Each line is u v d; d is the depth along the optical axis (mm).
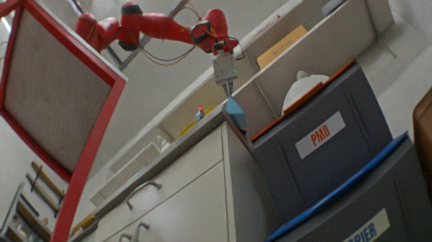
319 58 1248
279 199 728
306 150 707
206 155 802
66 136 799
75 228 2541
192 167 814
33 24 610
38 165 2801
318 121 705
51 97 729
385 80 1028
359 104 655
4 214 1988
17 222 1983
